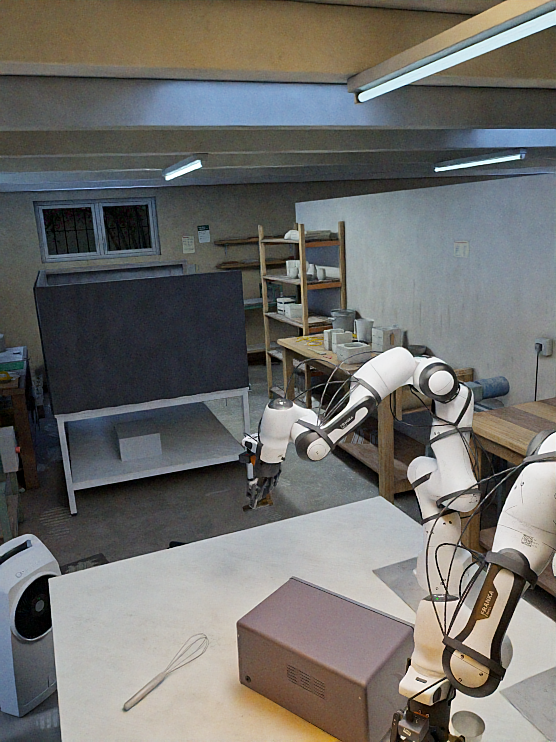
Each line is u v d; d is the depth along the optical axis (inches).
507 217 135.17
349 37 79.55
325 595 60.64
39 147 146.16
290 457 190.18
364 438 181.18
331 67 79.52
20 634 89.74
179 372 159.69
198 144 159.38
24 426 172.85
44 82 105.87
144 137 154.23
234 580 77.40
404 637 54.14
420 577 73.71
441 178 342.70
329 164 219.56
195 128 119.34
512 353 139.60
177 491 170.49
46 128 109.63
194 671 62.05
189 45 72.71
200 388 162.84
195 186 294.56
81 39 68.48
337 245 213.28
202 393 163.22
